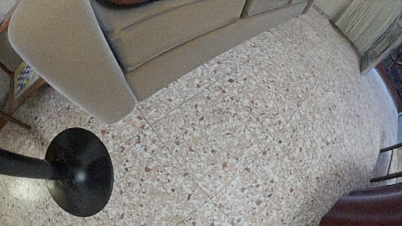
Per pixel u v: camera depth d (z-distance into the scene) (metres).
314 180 0.578
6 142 0.470
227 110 0.697
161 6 0.324
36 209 0.375
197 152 0.610
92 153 0.543
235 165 0.599
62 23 0.153
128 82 0.438
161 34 0.378
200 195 0.540
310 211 0.509
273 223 0.493
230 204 0.530
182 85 0.730
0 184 0.328
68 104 0.638
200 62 0.643
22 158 0.232
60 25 0.152
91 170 0.508
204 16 0.417
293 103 0.746
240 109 0.704
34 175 0.262
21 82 0.448
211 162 0.598
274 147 0.640
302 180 0.579
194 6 0.365
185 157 0.598
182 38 0.451
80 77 0.260
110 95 0.375
